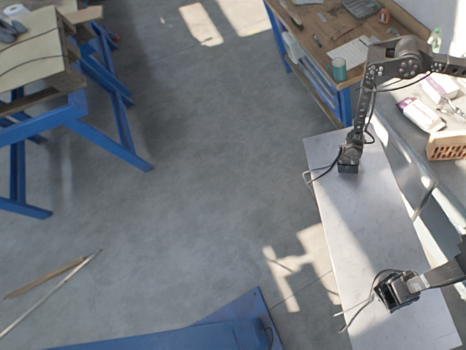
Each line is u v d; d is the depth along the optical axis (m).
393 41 0.579
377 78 1.610
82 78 1.595
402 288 0.658
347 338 1.572
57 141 2.331
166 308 1.677
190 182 2.097
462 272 0.413
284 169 2.127
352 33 1.550
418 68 0.560
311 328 1.601
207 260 1.809
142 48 2.899
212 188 2.066
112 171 2.168
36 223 1.975
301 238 1.860
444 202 1.144
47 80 1.473
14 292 1.199
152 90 2.591
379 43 0.586
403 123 1.165
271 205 1.984
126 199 2.045
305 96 2.491
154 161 2.201
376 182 1.020
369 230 0.932
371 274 0.864
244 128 2.335
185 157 2.210
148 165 2.112
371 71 0.574
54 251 1.871
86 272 1.797
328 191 1.008
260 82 2.597
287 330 1.600
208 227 1.919
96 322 1.653
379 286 0.785
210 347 1.022
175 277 1.764
